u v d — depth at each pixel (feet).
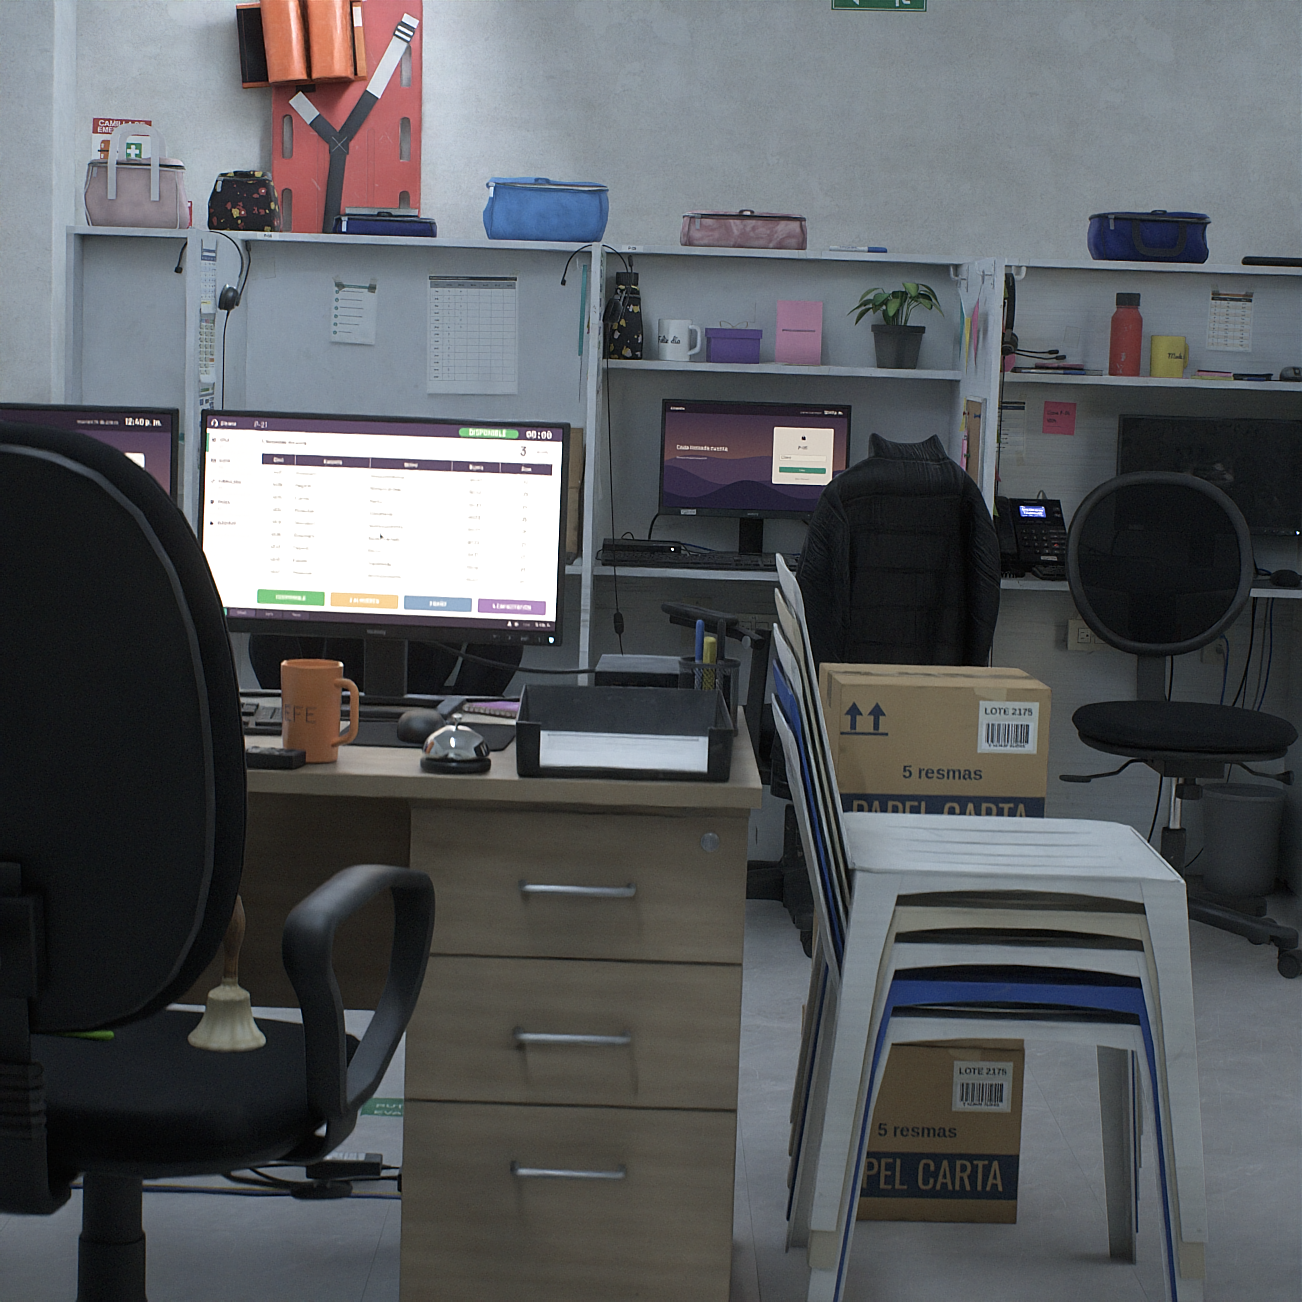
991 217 27.485
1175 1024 10.876
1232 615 19.301
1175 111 27.363
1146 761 18.618
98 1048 9.485
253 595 12.063
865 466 17.744
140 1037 9.649
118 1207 9.467
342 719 11.742
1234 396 21.161
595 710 11.537
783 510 20.800
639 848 10.556
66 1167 8.878
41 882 8.452
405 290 21.066
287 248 21.028
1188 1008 10.875
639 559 19.904
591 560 19.059
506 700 12.489
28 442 8.165
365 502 12.001
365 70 26.960
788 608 10.975
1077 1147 14.203
